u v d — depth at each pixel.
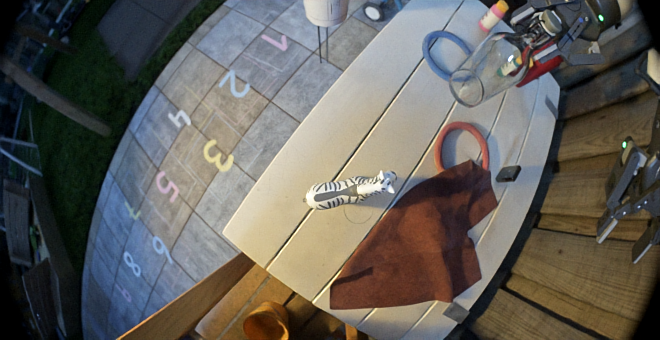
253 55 0.961
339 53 0.961
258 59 0.959
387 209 0.394
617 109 0.206
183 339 0.218
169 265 0.872
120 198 0.898
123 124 0.925
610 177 0.075
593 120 0.299
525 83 0.379
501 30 0.429
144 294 0.851
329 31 0.971
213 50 0.966
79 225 0.837
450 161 0.397
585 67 0.354
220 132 0.929
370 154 0.398
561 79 0.506
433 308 0.371
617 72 0.180
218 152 0.920
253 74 0.952
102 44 0.946
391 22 0.423
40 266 0.420
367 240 0.375
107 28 1.015
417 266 0.377
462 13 0.431
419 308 0.372
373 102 0.406
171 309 0.213
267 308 0.633
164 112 0.939
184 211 0.897
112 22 1.019
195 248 0.883
